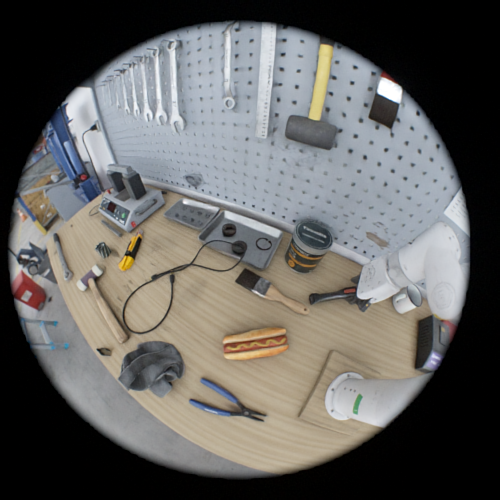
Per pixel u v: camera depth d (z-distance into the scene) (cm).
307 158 33.5
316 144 25.4
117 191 61.3
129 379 21.7
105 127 55.9
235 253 50.8
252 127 33.9
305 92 22.1
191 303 40.2
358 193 32.4
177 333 34.9
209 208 63.1
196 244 52.9
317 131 23.0
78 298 37.0
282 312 39.2
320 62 13.7
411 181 21.8
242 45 17.4
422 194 21.5
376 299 26.5
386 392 12.2
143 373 24.5
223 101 31.0
